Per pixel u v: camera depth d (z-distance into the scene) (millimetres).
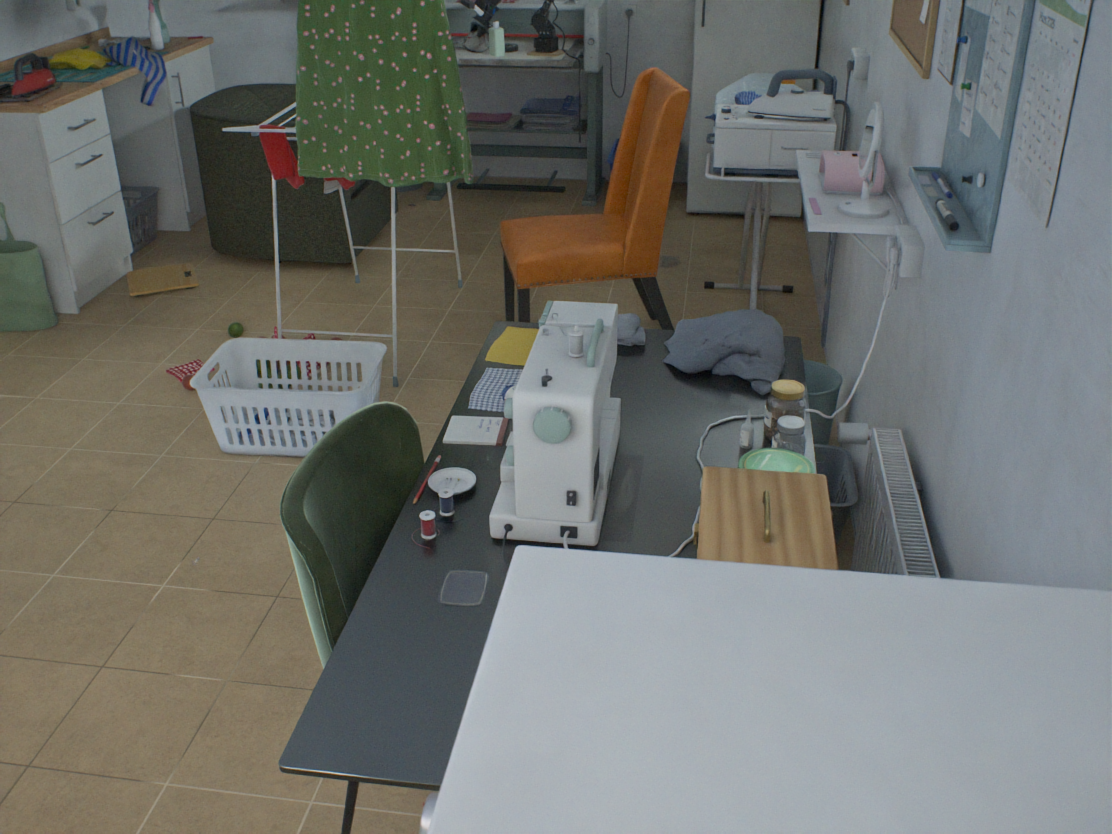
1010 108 1694
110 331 4498
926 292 2340
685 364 2455
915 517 2062
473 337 4403
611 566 1012
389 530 2152
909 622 936
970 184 1930
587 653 906
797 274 4992
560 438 1753
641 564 1014
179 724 2505
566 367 1842
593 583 989
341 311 4655
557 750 810
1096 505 1256
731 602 963
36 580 2994
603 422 2093
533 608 959
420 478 2083
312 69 3132
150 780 2355
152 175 5507
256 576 3005
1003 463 1661
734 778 784
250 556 3089
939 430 2129
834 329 4018
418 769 1437
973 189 1905
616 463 2126
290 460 3559
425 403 3902
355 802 2075
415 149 3189
